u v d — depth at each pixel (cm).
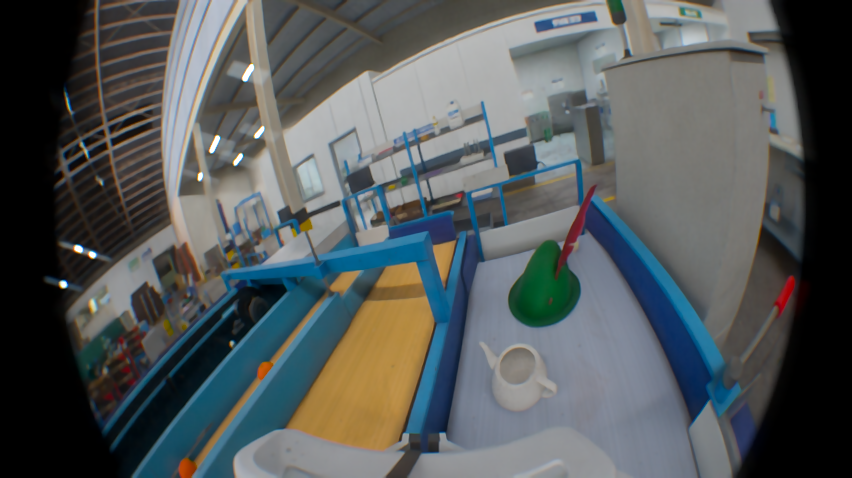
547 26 321.6
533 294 54.5
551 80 682.4
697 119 17.3
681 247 26.6
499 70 375.0
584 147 394.0
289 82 752.0
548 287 52.2
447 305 52.3
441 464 8.3
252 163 1252.8
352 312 62.7
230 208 1137.9
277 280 77.8
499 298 67.1
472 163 243.6
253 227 1314.3
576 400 29.9
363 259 51.8
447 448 11.2
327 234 95.1
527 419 32.2
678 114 23.1
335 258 54.9
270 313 57.8
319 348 47.1
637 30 132.2
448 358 47.5
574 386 32.7
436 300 49.5
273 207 655.0
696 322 15.2
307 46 618.0
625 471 12.4
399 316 57.9
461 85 402.9
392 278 77.3
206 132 609.8
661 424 13.2
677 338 19.4
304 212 348.0
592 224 68.3
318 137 518.9
